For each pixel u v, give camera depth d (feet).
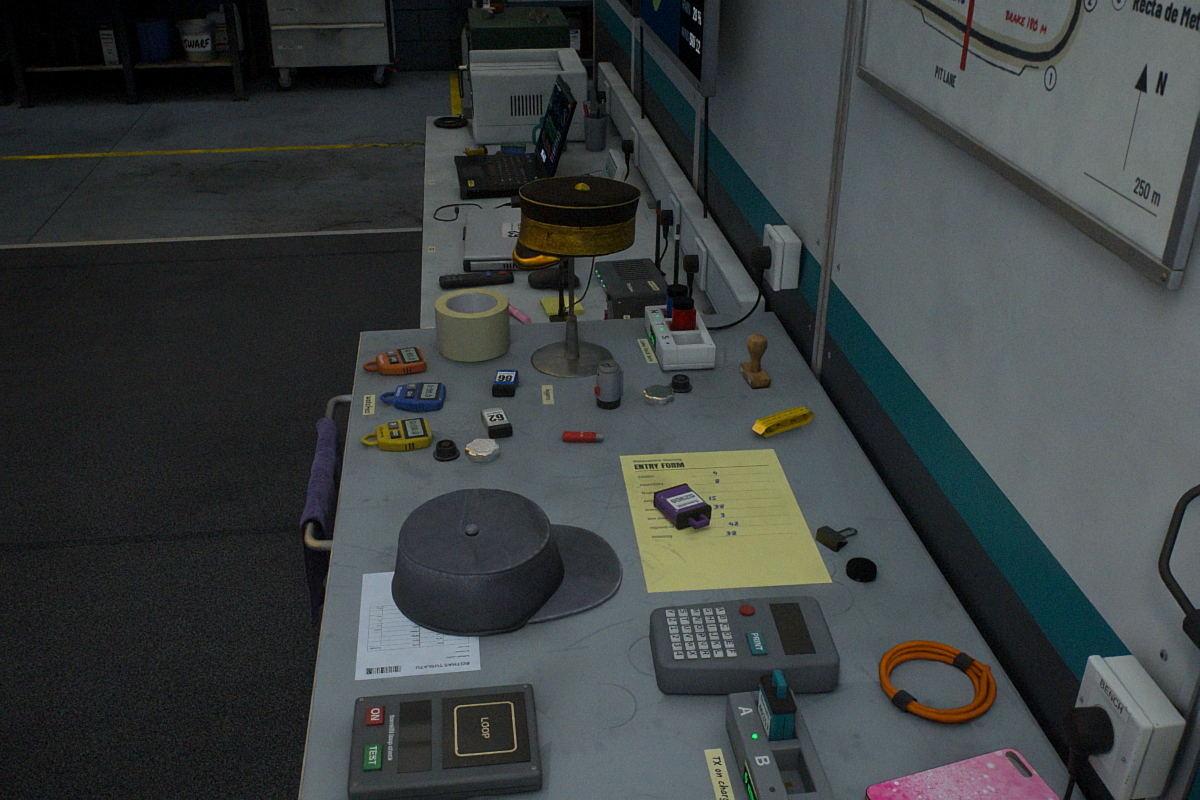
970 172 3.905
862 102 4.900
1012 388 3.693
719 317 6.349
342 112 22.169
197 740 7.521
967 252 3.966
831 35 5.246
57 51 22.425
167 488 10.236
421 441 5.048
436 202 9.738
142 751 7.429
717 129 7.641
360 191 17.808
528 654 3.872
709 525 4.554
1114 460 3.123
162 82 24.466
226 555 9.346
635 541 4.457
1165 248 2.748
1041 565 3.566
